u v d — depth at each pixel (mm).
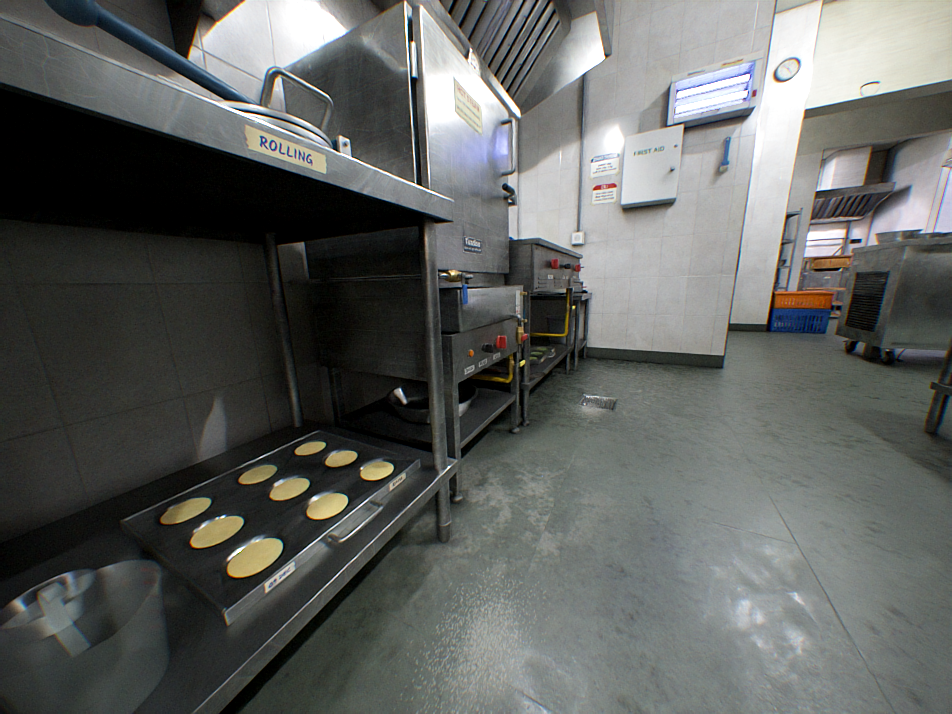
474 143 974
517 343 1181
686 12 2090
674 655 573
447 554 801
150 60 742
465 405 1152
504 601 679
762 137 3591
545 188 2720
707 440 1332
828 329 4001
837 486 1021
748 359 2634
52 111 290
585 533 857
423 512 952
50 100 226
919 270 2192
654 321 2542
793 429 1409
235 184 502
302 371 1139
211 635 423
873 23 3137
